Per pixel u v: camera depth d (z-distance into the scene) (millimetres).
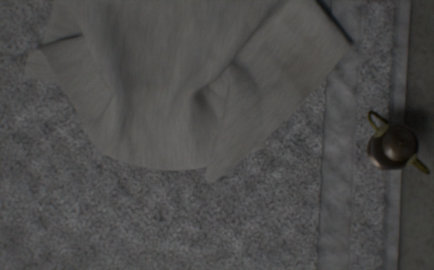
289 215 804
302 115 810
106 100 807
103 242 802
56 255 801
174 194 805
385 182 806
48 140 807
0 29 814
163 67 808
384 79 812
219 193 805
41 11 815
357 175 806
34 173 806
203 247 802
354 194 805
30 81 811
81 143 807
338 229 803
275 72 809
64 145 807
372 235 803
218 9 802
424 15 820
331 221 803
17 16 815
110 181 805
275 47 811
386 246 802
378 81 812
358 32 815
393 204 805
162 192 805
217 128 807
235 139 798
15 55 812
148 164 805
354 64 813
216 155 800
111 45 791
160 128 806
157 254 801
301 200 805
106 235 802
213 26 799
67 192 804
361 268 801
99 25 790
